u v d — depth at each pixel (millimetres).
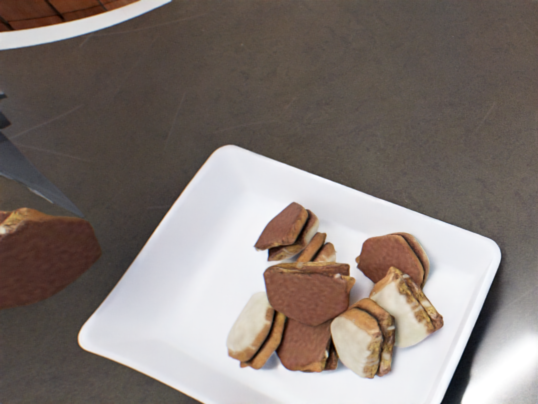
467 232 490
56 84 642
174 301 502
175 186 581
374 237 497
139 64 662
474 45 687
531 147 617
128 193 575
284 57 670
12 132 608
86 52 668
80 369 488
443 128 626
